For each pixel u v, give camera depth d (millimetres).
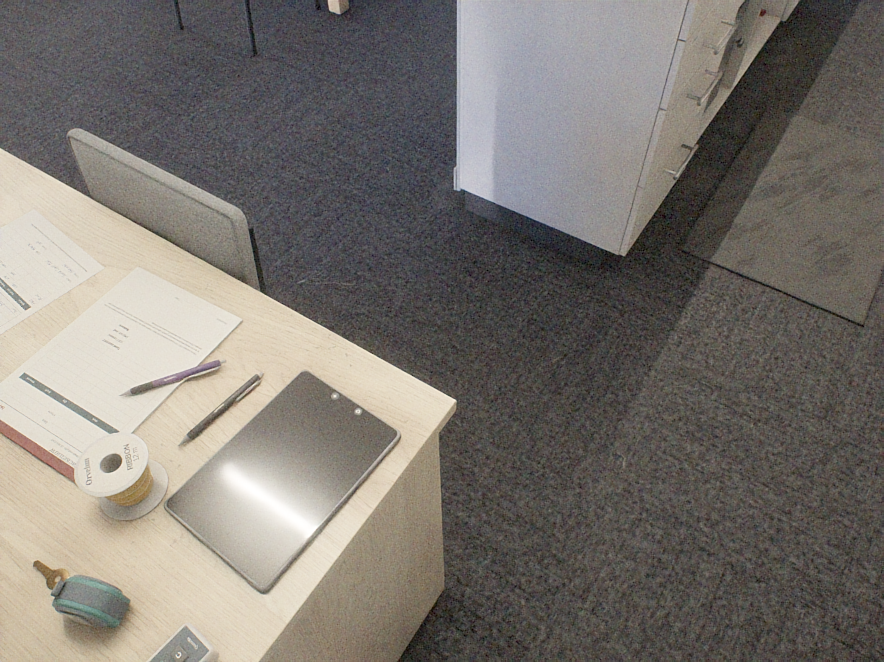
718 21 1610
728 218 2166
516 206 2036
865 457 1655
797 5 3020
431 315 1934
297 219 2181
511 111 1800
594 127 1688
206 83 2659
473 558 1506
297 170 2332
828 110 2534
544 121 1762
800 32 2878
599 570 1489
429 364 1830
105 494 738
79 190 2272
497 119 1846
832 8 3003
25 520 794
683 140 1919
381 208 2212
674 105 1602
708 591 1461
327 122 2500
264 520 782
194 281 1024
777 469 1636
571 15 1519
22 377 912
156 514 798
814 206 2199
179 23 2890
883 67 2711
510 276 2026
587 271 2037
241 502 795
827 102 2566
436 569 1308
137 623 723
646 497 1593
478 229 2150
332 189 2270
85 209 1123
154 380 896
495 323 1916
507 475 1629
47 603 736
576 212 1916
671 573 1485
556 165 1840
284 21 2951
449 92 2615
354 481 811
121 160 1032
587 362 1832
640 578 1478
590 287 1998
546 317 1928
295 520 782
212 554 768
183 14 2992
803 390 1774
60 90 2634
